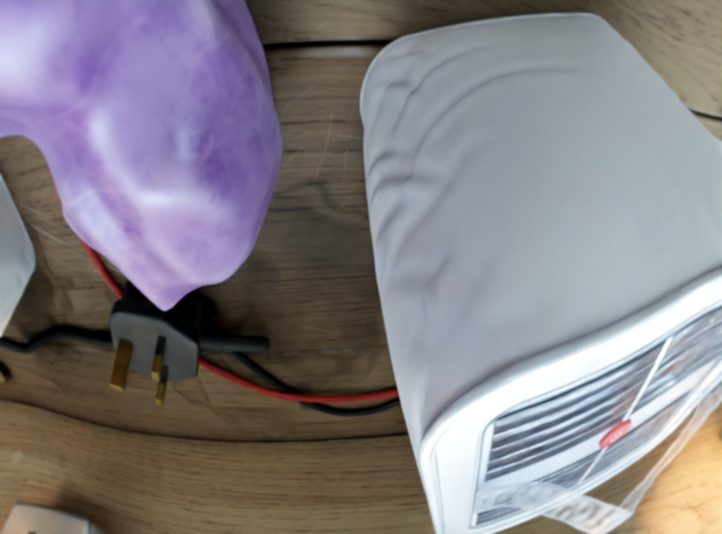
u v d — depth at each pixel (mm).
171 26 69
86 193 76
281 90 141
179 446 304
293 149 157
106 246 87
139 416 288
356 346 242
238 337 201
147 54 67
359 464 307
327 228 184
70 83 51
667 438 293
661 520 241
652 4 116
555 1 123
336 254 194
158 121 76
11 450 257
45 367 246
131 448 295
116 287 190
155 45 68
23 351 221
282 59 134
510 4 125
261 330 225
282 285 204
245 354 238
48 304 198
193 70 78
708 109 147
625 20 123
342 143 158
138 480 277
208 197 89
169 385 258
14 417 279
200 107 83
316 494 290
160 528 254
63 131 62
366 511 283
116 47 60
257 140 103
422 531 272
